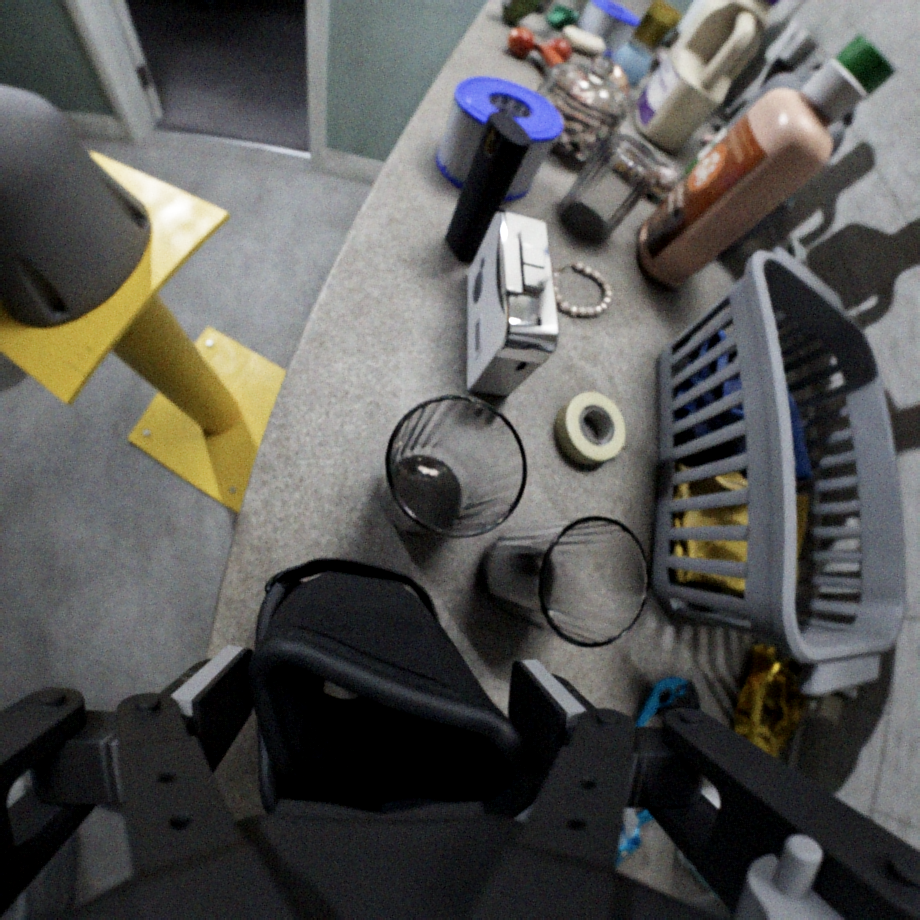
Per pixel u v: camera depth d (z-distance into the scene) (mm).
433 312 302
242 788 191
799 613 346
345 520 252
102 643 828
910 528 271
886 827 188
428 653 101
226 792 187
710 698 293
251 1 1562
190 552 965
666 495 303
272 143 1328
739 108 610
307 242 1265
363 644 98
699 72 365
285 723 103
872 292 346
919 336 285
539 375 314
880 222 331
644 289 376
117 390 990
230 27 1459
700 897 242
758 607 187
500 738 79
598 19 489
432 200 330
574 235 367
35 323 332
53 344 345
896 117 290
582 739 64
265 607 135
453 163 323
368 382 276
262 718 89
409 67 908
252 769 197
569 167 398
